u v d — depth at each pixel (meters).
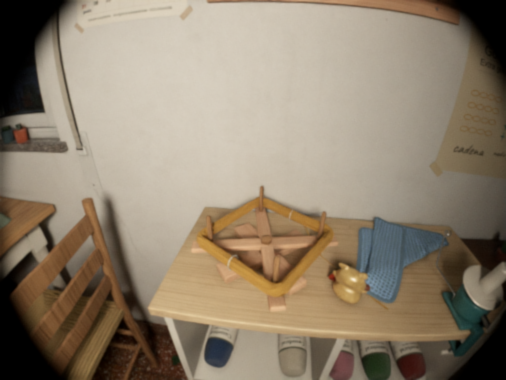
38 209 0.736
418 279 0.475
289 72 0.518
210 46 0.508
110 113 0.607
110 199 0.749
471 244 0.630
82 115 0.618
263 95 0.548
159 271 0.892
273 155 0.617
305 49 0.492
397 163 0.589
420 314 0.401
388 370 0.577
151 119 0.605
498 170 0.558
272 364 0.658
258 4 0.459
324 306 0.422
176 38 0.506
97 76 0.562
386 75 0.496
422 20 0.432
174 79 0.551
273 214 0.675
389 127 0.549
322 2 0.435
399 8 0.419
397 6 0.418
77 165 0.700
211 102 0.569
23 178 0.756
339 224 0.642
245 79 0.535
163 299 0.423
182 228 0.772
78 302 0.757
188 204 0.723
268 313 0.408
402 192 0.626
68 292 0.492
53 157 0.696
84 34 0.512
